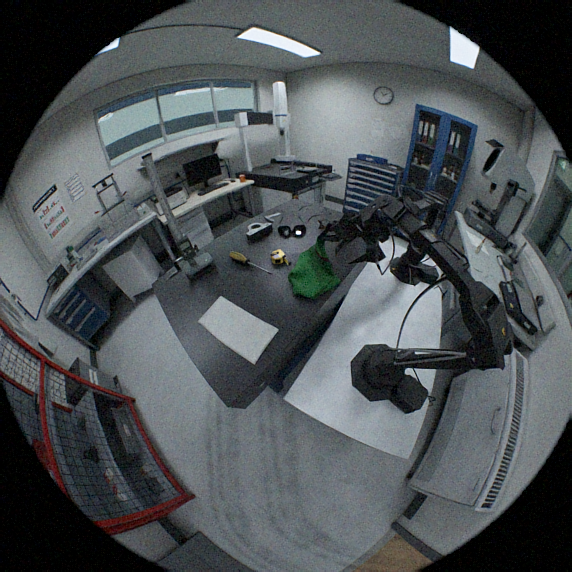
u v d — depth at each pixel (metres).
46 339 0.374
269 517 0.467
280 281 0.571
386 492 0.520
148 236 1.795
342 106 1.679
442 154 1.110
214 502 0.505
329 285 0.541
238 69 1.096
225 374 0.377
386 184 1.763
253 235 0.718
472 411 0.478
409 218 0.264
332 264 0.589
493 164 0.571
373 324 0.625
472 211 1.127
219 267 0.633
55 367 0.278
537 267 0.393
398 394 0.403
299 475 0.697
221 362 0.397
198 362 0.395
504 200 0.717
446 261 0.201
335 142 2.239
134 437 0.642
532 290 0.415
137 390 0.991
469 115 0.622
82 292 0.883
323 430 0.899
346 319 0.648
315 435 0.880
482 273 0.681
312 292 0.510
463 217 1.267
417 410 0.395
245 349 0.418
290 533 0.368
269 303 0.515
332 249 0.676
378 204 0.307
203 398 1.035
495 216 0.869
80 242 0.980
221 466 0.714
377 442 0.355
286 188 1.865
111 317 1.495
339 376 0.509
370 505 0.473
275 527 0.405
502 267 0.688
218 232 2.525
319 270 0.589
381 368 0.410
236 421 0.944
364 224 0.346
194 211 1.600
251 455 0.789
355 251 0.665
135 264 1.354
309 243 0.706
